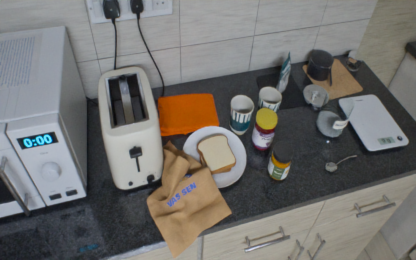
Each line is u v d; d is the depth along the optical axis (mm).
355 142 1031
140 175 852
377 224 1295
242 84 1189
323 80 1211
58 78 750
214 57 1147
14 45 824
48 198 814
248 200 883
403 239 1633
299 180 931
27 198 771
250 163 963
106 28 958
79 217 833
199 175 857
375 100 1134
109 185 897
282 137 1033
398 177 973
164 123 1026
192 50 1100
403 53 1457
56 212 840
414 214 1542
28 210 762
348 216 1140
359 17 1225
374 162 983
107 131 762
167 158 893
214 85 1180
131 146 775
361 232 1302
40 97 709
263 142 960
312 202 908
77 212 842
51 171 723
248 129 1049
